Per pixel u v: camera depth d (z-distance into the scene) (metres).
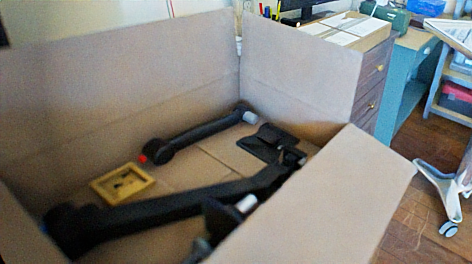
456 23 1.381
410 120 2.229
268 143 0.708
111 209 0.475
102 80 0.519
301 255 0.408
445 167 1.825
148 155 0.601
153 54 0.587
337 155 0.581
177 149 0.645
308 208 0.469
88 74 0.499
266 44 0.727
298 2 1.256
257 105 0.810
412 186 1.644
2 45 0.472
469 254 1.330
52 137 0.476
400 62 1.654
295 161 0.662
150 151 0.601
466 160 1.501
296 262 0.398
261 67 0.756
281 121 0.785
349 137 0.634
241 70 0.795
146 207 0.488
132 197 0.536
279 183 0.607
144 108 0.595
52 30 0.686
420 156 1.881
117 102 0.548
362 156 0.601
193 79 0.680
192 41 0.656
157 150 0.600
